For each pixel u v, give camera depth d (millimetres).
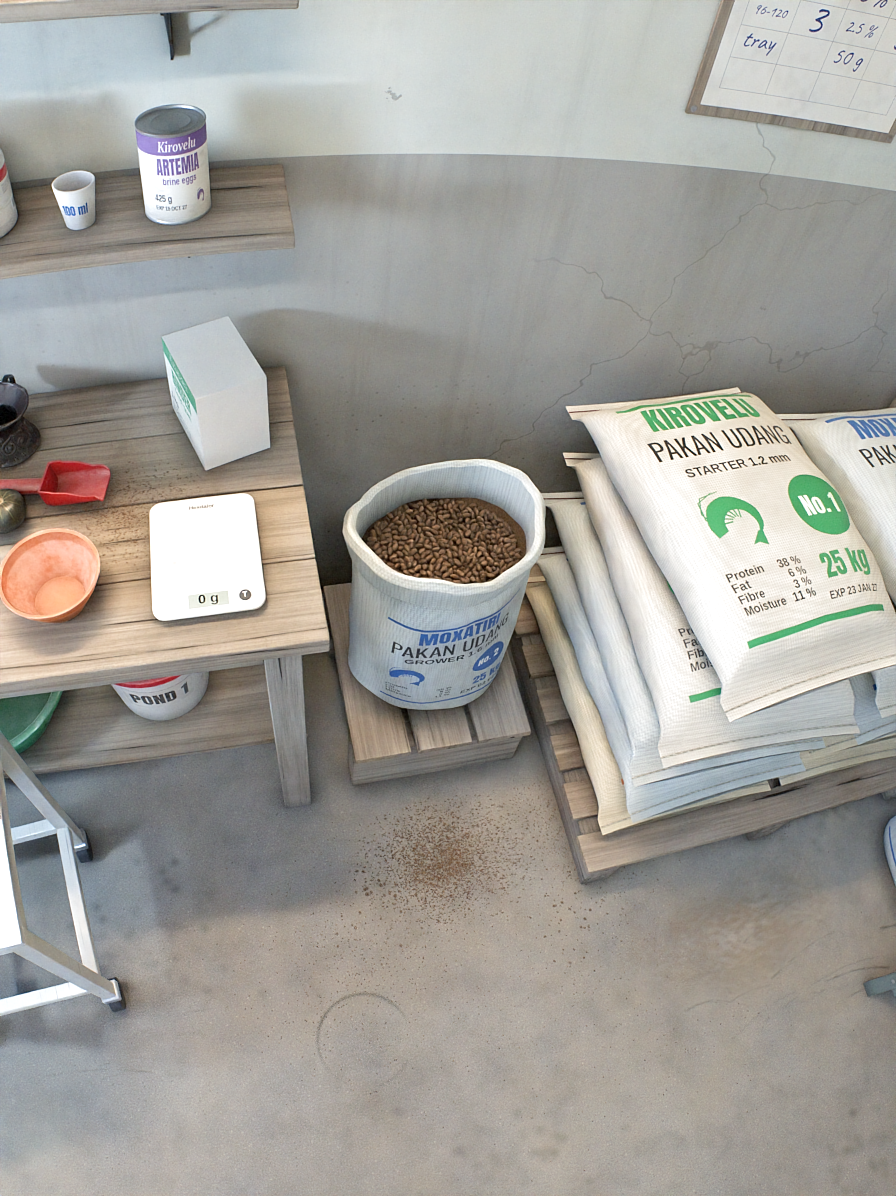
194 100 1040
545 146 1238
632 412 1523
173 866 1716
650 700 1513
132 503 1285
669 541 1376
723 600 1300
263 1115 1466
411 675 1603
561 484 2015
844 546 1376
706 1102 1578
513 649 2107
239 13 952
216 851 1750
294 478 1356
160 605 1173
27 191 1063
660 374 1760
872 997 1736
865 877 1904
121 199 1068
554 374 1692
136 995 1555
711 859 1889
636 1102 1567
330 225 1279
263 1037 1552
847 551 1371
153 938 1626
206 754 1868
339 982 1636
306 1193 1395
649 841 1770
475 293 1469
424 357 1574
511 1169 1468
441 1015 1626
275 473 1357
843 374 1888
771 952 1778
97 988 1365
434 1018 1621
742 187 1375
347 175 1208
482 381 1664
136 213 1051
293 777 1682
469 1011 1638
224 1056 1519
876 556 1485
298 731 1503
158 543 1230
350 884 1754
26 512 1250
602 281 1507
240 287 1336
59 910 1621
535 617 2050
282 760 1597
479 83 1122
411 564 1495
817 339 1764
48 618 1083
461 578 1498
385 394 1632
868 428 1583
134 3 745
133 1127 1411
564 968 1712
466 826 1862
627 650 1553
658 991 1705
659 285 1543
